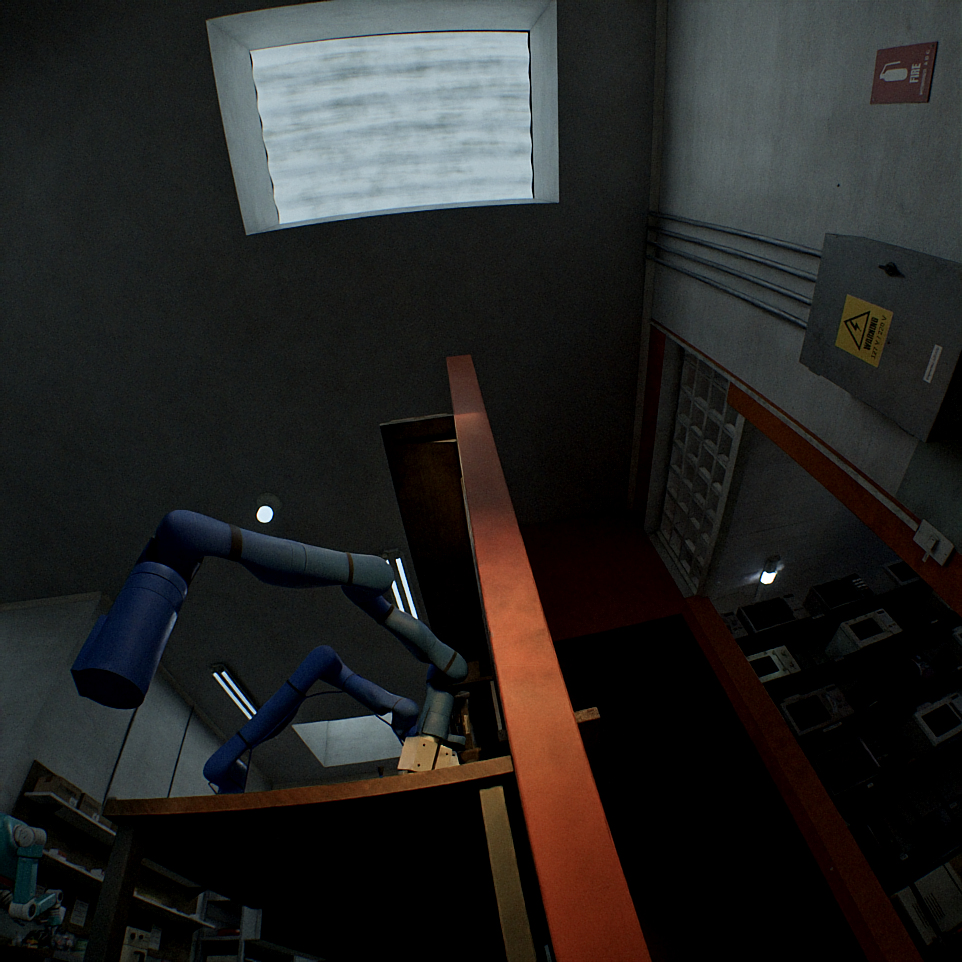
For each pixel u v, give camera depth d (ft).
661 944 4.840
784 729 7.014
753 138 5.079
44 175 5.172
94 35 4.390
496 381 9.239
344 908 3.628
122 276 6.413
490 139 8.592
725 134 5.577
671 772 6.786
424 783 2.329
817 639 12.360
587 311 8.843
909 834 7.856
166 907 7.924
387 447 5.849
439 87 7.749
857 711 10.680
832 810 5.858
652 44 6.358
